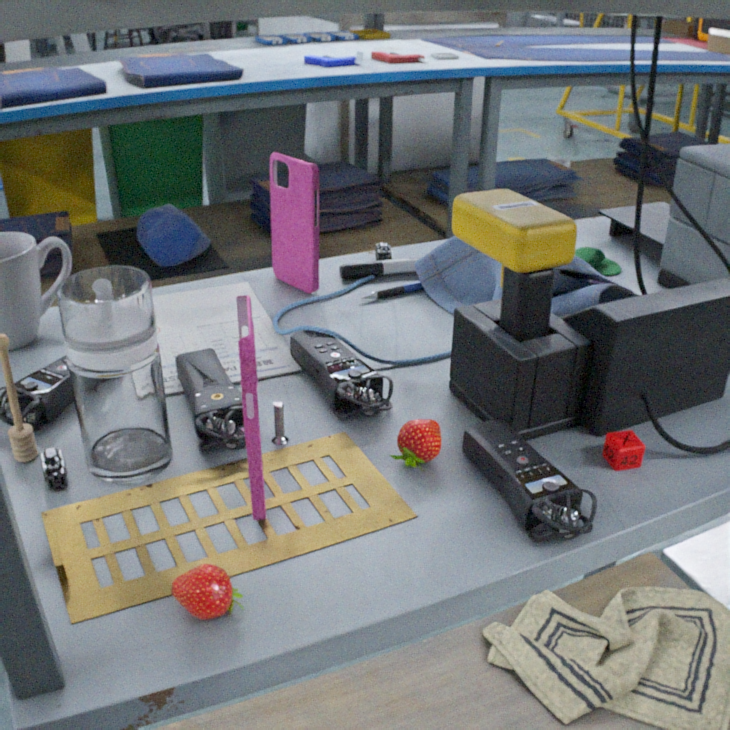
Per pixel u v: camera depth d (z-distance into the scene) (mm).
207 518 586
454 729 1080
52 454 611
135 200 2929
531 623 1246
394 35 2793
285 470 639
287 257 922
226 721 1082
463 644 1216
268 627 499
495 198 673
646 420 705
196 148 2931
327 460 652
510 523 589
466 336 697
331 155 3334
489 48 2553
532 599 1285
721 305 680
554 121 5148
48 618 495
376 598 523
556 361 649
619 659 1160
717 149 882
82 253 2517
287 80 2044
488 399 685
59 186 2775
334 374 712
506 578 544
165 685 456
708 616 1251
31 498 598
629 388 674
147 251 2408
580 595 1305
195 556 552
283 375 764
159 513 589
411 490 621
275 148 3067
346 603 519
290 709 1105
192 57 2169
